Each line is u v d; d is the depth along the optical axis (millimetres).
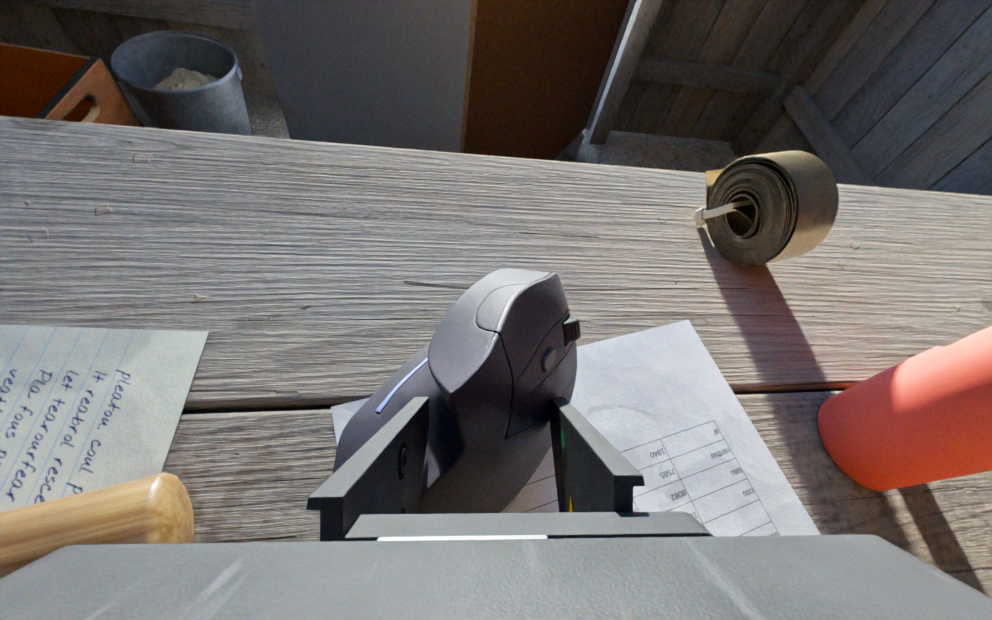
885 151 1349
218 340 169
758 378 205
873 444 171
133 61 1208
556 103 1223
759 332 220
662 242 241
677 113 1762
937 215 304
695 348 207
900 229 288
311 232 202
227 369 163
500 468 129
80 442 142
